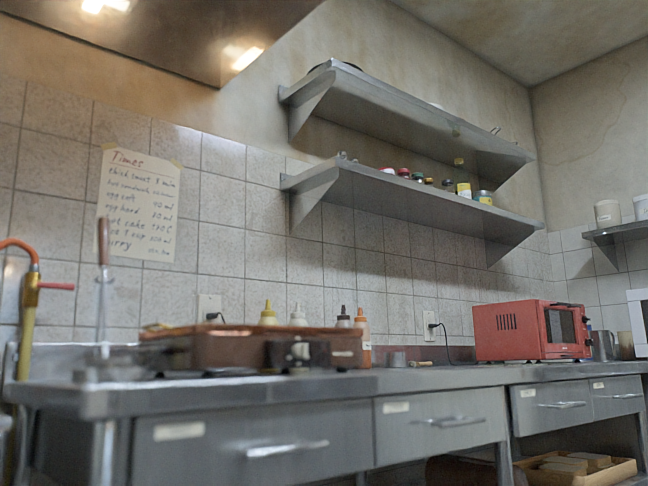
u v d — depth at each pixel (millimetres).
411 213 1937
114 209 1296
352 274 1798
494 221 2079
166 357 946
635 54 2604
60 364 1139
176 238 1392
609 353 2133
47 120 1233
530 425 1285
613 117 2648
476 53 2688
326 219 1768
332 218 1787
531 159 2279
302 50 1856
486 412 1176
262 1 1440
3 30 1211
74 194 1241
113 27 1386
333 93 1680
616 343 2495
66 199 1228
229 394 755
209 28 1594
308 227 1707
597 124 2706
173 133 1447
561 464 1681
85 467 772
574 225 2731
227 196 1524
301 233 1683
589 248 2652
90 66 1332
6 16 1222
